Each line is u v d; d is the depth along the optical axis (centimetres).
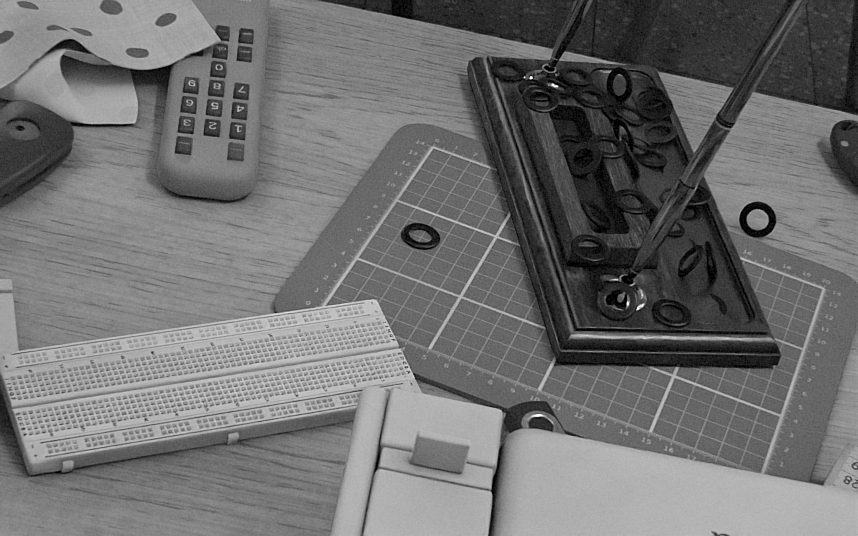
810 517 65.1
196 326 78.8
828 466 81.1
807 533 64.4
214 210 87.6
